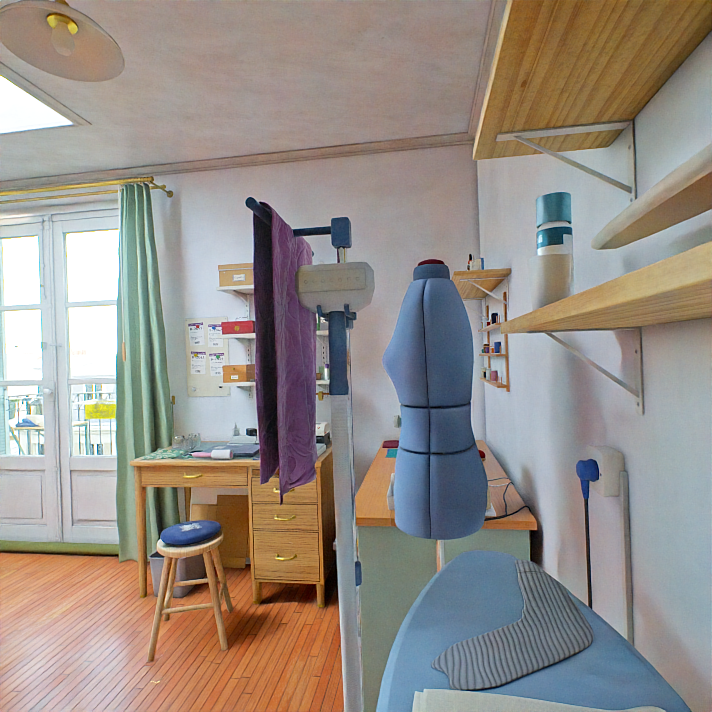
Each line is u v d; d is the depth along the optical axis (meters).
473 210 2.692
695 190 0.416
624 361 0.774
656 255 0.657
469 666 0.560
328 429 2.710
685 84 0.572
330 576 2.594
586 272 0.941
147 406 2.726
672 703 0.497
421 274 1.118
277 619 2.185
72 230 3.107
